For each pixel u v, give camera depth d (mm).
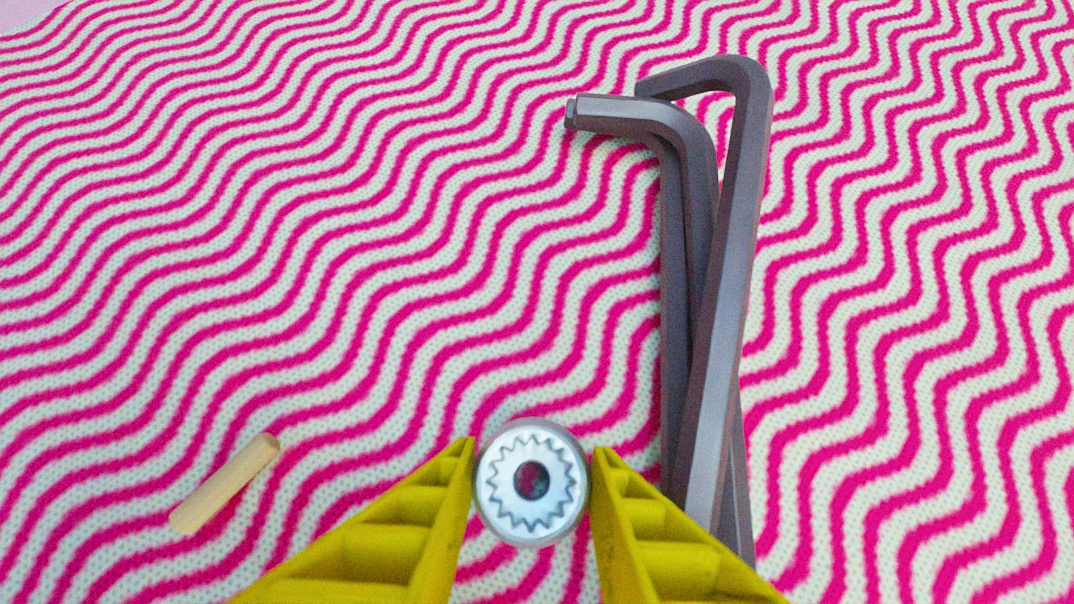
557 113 183
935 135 183
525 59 195
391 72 190
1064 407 138
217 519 121
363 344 141
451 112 182
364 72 190
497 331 144
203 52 193
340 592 57
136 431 129
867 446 132
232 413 132
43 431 128
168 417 131
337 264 153
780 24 209
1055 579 119
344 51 195
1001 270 158
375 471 126
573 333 145
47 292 146
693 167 139
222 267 151
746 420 135
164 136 174
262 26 200
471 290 150
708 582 72
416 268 153
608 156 174
